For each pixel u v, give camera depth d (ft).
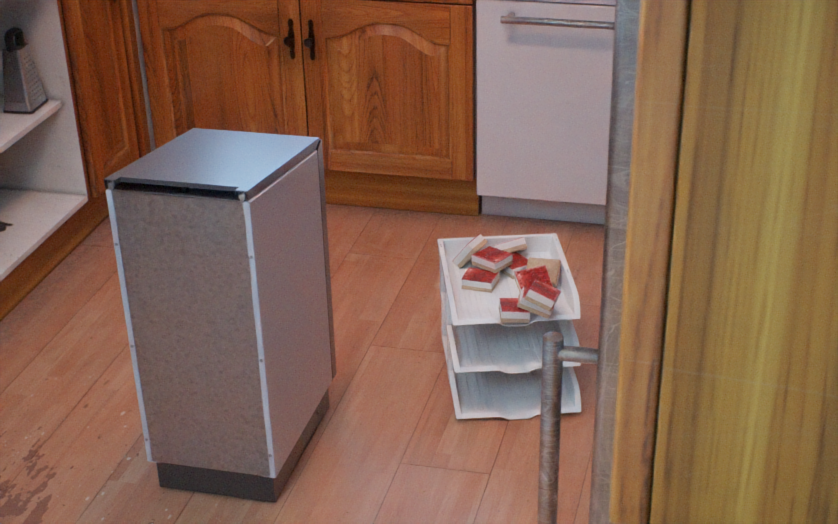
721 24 1.820
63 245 12.829
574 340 10.447
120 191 8.677
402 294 12.190
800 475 2.154
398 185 13.600
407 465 9.923
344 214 13.663
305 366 9.731
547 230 13.288
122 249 8.675
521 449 10.081
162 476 9.641
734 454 2.161
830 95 1.836
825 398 2.074
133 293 8.831
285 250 9.031
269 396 9.031
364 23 12.581
